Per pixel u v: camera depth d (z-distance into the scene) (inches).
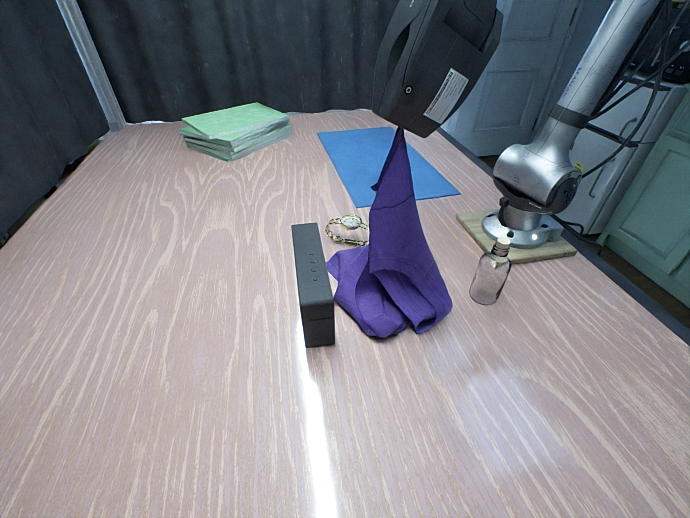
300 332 17.01
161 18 35.91
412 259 16.73
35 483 11.91
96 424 13.49
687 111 58.41
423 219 25.00
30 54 28.22
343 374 15.22
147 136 37.87
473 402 14.23
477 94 103.39
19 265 20.90
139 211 25.75
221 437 13.12
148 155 33.84
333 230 23.88
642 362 15.73
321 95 43.48
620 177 70.81
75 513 11.25
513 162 20.40
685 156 59.58
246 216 25.25
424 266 17.11
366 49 41.44
